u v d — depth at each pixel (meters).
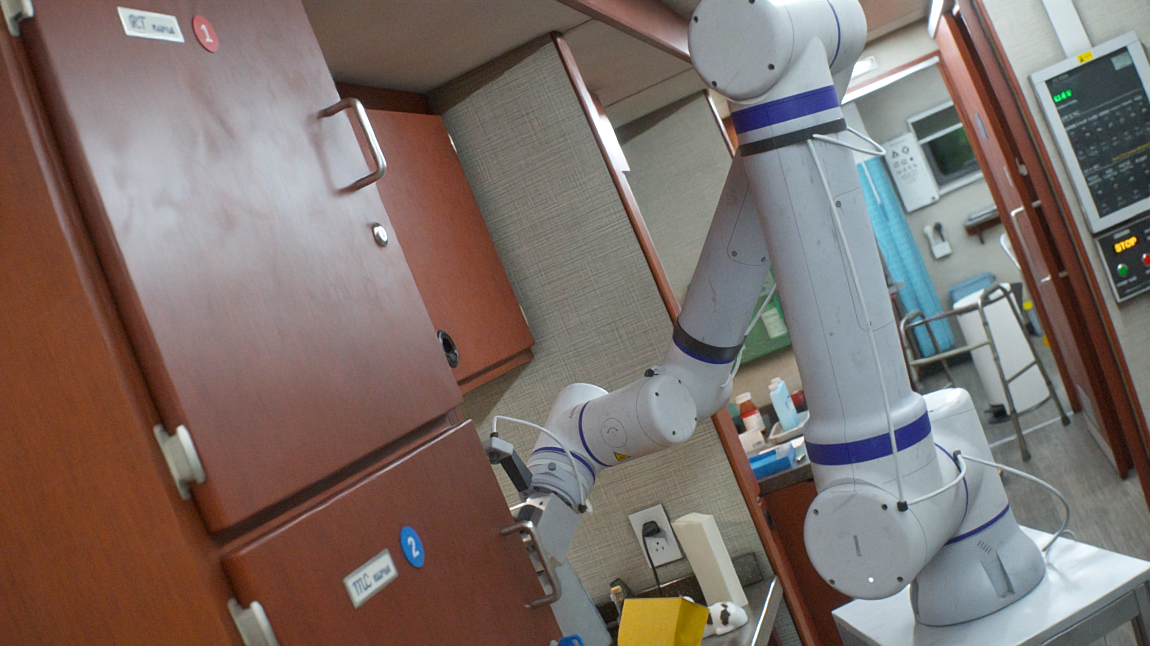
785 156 1.410
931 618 1.581
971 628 1.512
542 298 2.401
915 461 1.425
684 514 2.354
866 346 1.421
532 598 1.293
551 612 1.324
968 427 1.567
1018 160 4.722
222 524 0.864
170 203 0.958
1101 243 3.619
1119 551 3.892
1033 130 3.713
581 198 2.360
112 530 0.861
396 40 1.956
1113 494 4.491
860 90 6.164
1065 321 4.706
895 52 6.098
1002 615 1.503
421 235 2.072
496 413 2.450
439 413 1.267
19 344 0.872
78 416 0.861
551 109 2.362
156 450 0.854
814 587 3.213
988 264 8.780
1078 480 4.888
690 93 4.114
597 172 2.346
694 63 1.440
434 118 2.361
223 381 0.931
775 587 2.246
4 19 0.871
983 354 6.569
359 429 1.099
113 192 0.891
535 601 1.285
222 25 1.156
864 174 8.756
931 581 1.583
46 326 0.863
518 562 1.298
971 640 1.472
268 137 1.157
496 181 2.408
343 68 1.989
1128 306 3.667
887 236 8.740
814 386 1.459
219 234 1.009
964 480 1.511
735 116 1.452
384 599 1.018
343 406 1.089
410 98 2.345
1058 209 3.821
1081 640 1.397
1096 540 4.109
